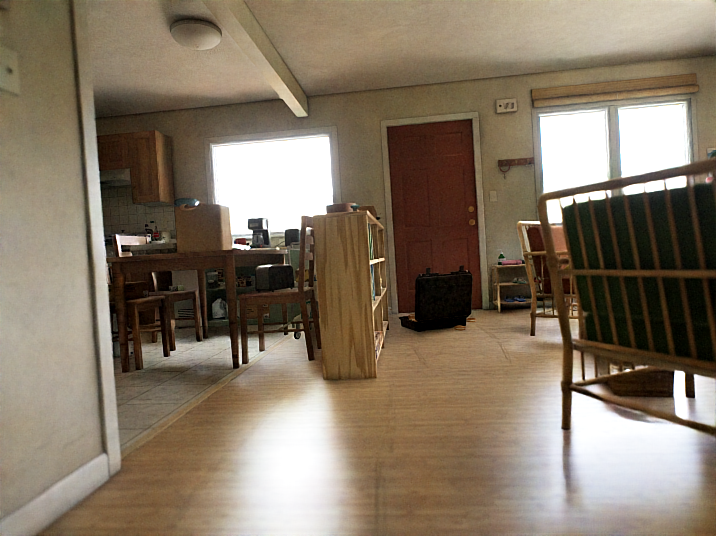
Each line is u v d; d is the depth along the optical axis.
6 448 1.134
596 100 4.688
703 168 1.103
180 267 2.954
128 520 1.231
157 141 4.973
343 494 1.296
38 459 1.227
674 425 1.626
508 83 4.841
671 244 1.264
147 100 4.909
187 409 2.139
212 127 5.205
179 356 3.434
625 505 1.157
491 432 1.665
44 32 1.337
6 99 1.195
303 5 3.257
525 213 4.862
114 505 1.314
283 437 1.740
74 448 1.357
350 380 2.478
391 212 5.001
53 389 1.292
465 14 3.523
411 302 5.023
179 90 4.686
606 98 4.667
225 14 2.901
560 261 1.613
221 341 3.983
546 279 3.327
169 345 3.674
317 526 1.149
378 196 5.025
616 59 4.588
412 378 2.441
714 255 1.171
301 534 1.120
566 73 4.776
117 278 2.986
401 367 2.690
